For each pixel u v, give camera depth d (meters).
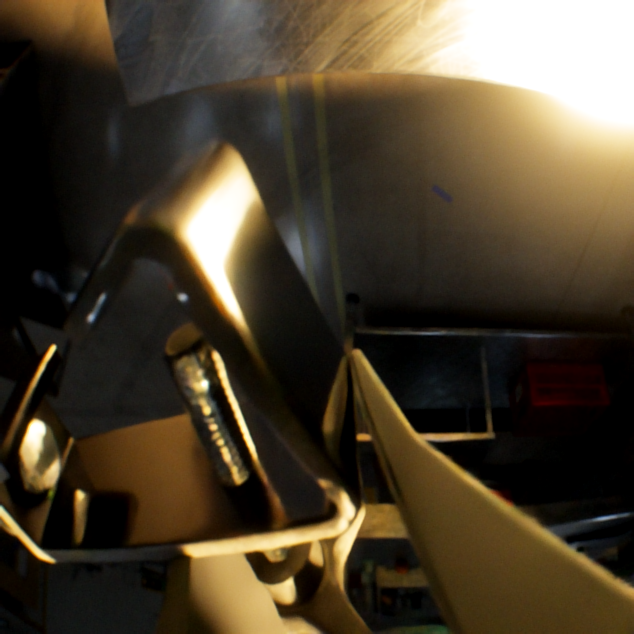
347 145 1.076
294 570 0.080
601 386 1.846
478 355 1.739
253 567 0.077
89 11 0.471
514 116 1.072
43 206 0.818
